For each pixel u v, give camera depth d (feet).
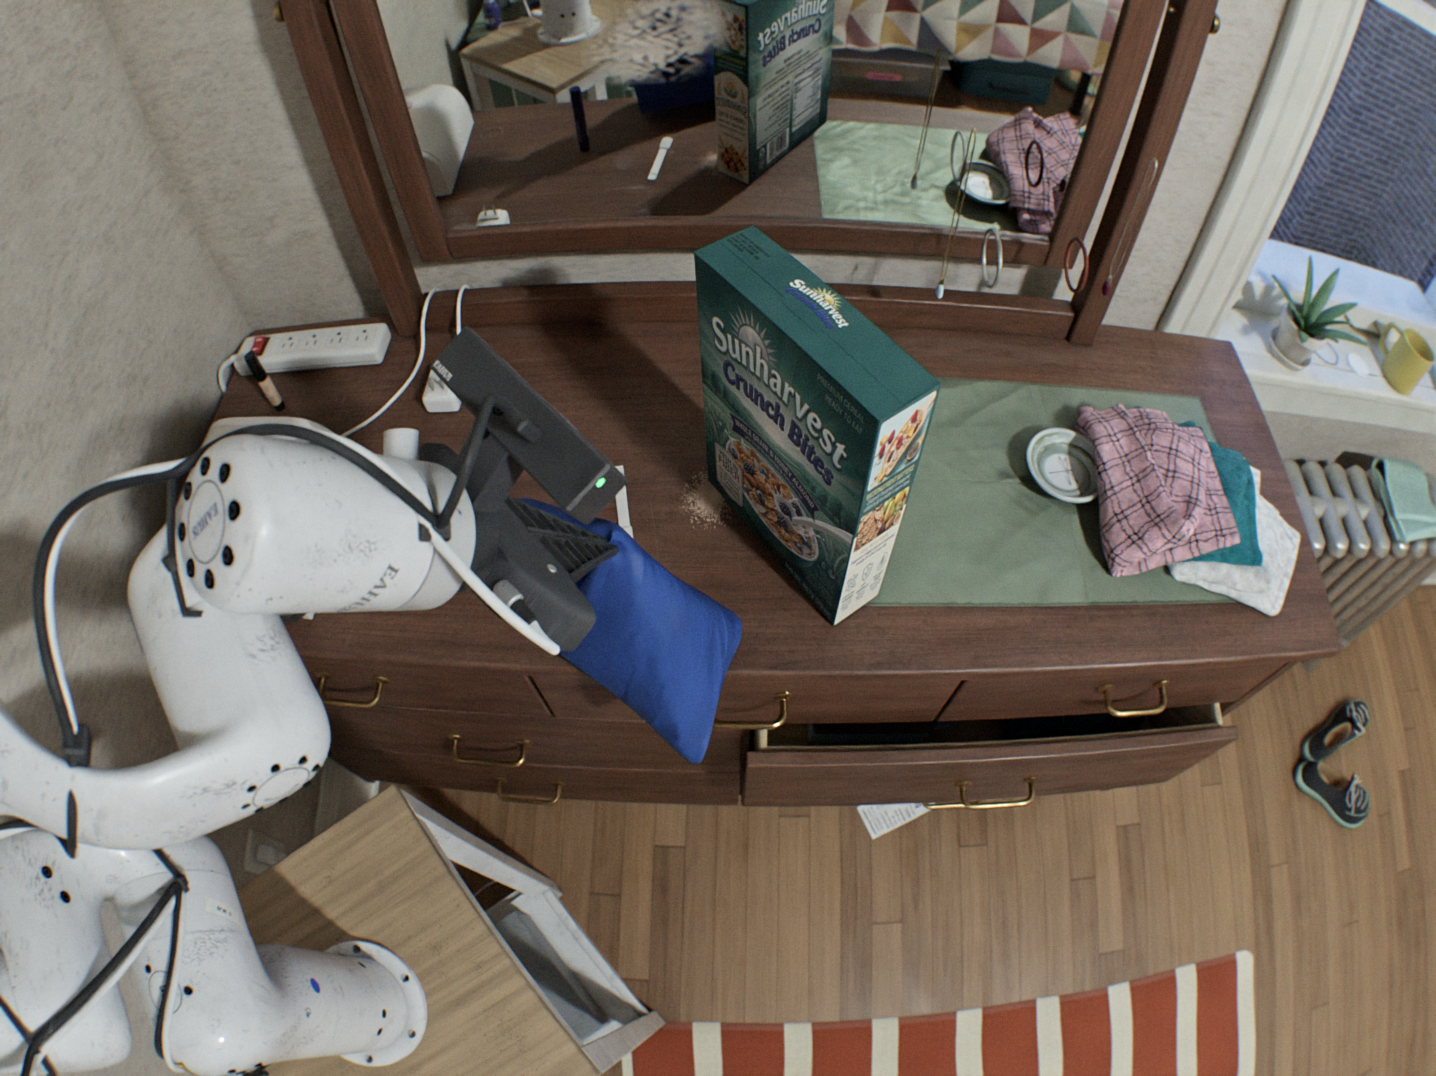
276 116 2.446
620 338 3.076
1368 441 3.836
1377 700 4.869
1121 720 3.495
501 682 2.707
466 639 2.447
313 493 0.965
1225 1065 3.605
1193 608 2.430
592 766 3.644
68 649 2.205
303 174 2.710
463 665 2.411
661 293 2.993
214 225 2.873
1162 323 3.257
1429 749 4.574
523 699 2.851
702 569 2.557
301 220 2.916
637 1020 3.271
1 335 1.773
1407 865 4.107
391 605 1.180
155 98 2.242
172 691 0.943
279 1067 1.828
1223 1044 3.692
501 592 1.336
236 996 1.168
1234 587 2.360
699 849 4.702
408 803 2.358
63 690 0.755
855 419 1.674
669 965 4.328
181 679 0.941
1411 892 3.981
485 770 3.859
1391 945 3.796
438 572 1.201
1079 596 2.468
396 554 1.105
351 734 3.487
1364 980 3.707
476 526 1.306
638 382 2.957
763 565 2.560
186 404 2.979
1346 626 4.360
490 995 2.013
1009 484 2.694
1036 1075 3.796
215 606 0.936
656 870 4.637
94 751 2.299
